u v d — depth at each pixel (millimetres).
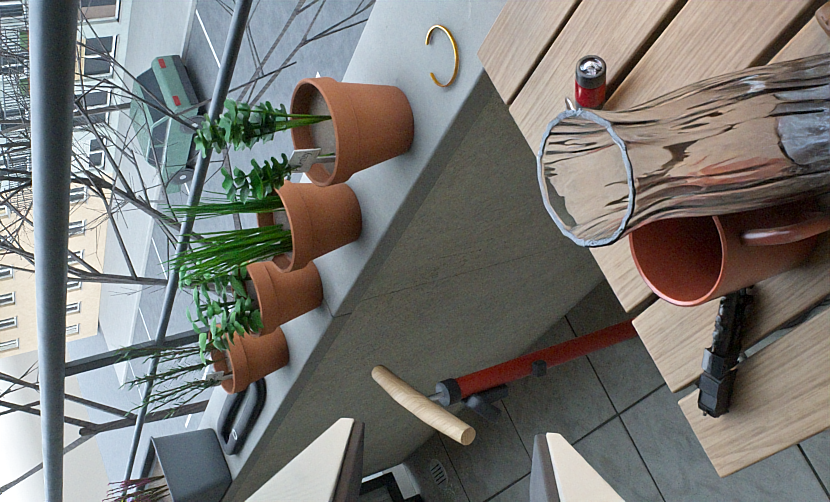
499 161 1081
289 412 1708
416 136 971
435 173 997
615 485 1956
